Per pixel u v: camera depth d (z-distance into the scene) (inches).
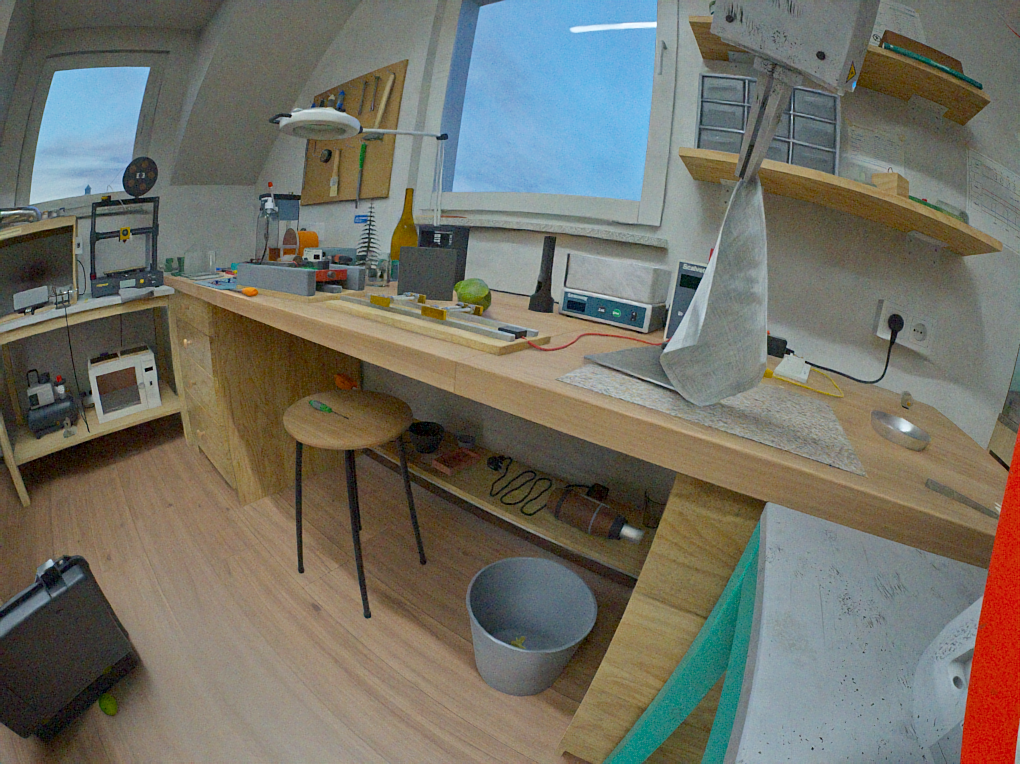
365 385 64.29
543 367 17.59
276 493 53.69
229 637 29.67
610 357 19.40
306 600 37.32
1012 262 15.60
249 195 73.88
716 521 14.24
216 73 42.68
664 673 17.06
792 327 30.93
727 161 24.04
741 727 4.38
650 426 13.23
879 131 20.89
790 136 22.14
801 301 29.92
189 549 38.57
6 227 26.05
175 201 59.15
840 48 5.09
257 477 50.50
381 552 47.03
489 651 28.62
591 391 15.31
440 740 25.66
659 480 41.46
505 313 30.15
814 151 22.08
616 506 42.48
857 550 8.36
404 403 40.36
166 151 52.50
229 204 70.51
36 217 29.57
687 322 12.75
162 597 30.50
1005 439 17.58
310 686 27.79
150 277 48.41
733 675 6.54
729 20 7.00
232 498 50.09
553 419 15.20
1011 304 16.70
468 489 42.64
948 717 2.37
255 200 74.88
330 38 50.92
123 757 12.25
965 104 11.96
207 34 40.74
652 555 16.08
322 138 31.51
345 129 29.07
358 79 49.85
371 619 37.07
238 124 56.37
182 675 23.38
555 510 37.94
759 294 11.81
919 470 11.16
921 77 13.38
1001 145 12.26
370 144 51.37
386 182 51.28
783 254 29.78
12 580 18.58
